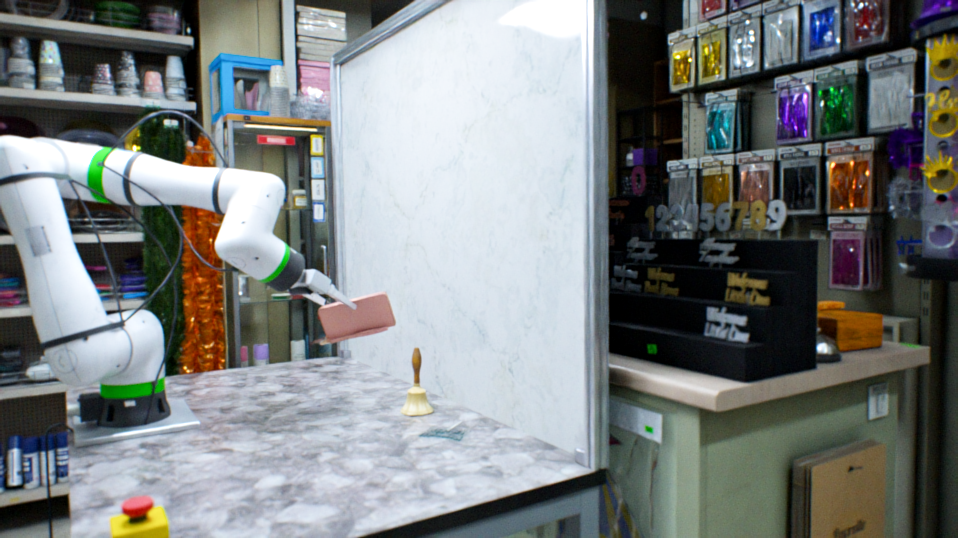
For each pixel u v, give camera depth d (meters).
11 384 2.716
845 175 2.169
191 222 2.763
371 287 2.157
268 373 2.103
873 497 1.329
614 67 4.247
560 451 1.339
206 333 2.767
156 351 1.542
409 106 1.871
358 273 2.247
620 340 1.379
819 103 2.244
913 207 1.877
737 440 1.182
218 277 2.758
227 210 1.507
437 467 1.259
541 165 1.372
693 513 1.148
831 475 1.248
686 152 2.882
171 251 2.788
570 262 1.307
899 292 2.163
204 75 2.941
